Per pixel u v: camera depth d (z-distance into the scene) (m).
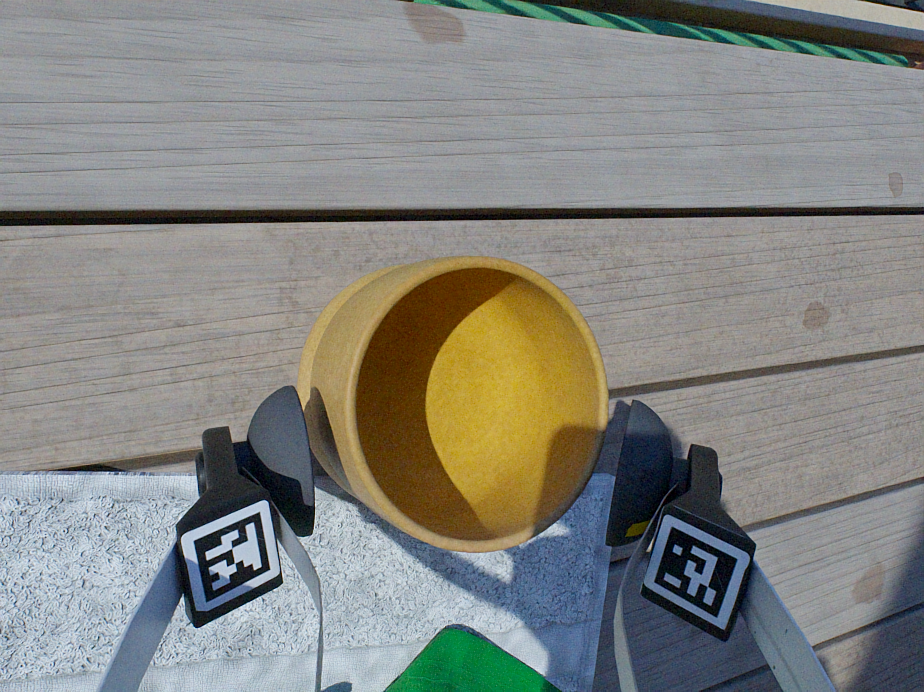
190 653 0.194
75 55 0.174
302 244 0.202
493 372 0.218
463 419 0.214
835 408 0.310
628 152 0.250
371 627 0.217
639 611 0.270
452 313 0.211
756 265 0.282
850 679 0.330
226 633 0.197
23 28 0.169
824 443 0.309
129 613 0.186
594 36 0.240
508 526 0.173
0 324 0.172
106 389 0.183
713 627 0.124
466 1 0.926
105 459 0.184
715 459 0.149
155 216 0.198
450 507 0.197
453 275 0.194
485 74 0.223
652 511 0.147
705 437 0.277
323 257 0.205
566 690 0.252
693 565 0.126
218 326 0.194
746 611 0.122
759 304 0.285
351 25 0.203
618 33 0.244
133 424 0.187
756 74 0.274
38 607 0.177
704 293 0.271
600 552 0.254
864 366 0.317
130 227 0.183
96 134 0.177
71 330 0.178
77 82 0.175
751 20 1.183
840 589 0.322
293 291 0.202
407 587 0.221
